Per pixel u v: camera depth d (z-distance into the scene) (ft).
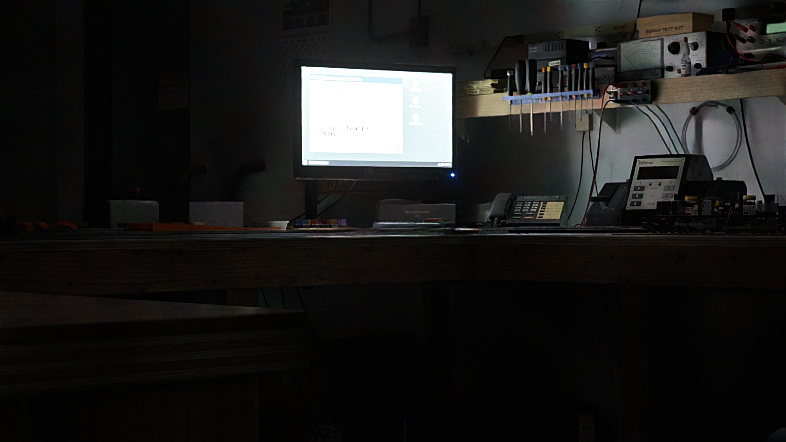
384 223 13.178
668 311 14.128
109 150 22.400
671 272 11.053
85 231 10.690
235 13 18.913
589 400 14.815
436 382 15.819
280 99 18.271
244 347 2.008
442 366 15.880
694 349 13.917
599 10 14.718
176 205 12.768
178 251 10.528
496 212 13.654
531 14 15.354
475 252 12.481
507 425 13.843
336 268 11.507
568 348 15.007
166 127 21.449
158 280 10.414
